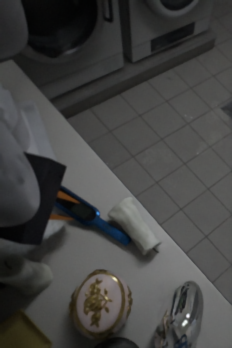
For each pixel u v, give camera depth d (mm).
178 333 447
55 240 592
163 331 506
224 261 1597
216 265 1578
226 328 610
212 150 1835
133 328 569
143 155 1711
